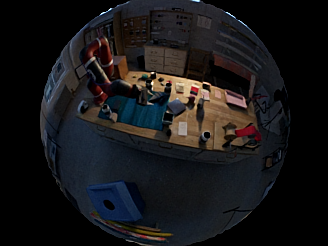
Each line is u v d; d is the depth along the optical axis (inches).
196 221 47.36
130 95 26.11
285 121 84.49
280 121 92.13
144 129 39.41
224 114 43.92
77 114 40.78
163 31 76.04
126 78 50.93
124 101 44.44
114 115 38.07
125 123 40.04
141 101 28.85
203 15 47.45
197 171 66.59
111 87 22.93
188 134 39.27
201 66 99.03
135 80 50.25
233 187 59.17
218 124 40.78
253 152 35.30
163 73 105.01
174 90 48.06
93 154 67.07
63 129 72.56
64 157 60.11
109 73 33.71
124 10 44.85
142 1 33.43
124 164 66.57
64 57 47.78
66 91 74.78
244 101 47.05
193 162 69.40
